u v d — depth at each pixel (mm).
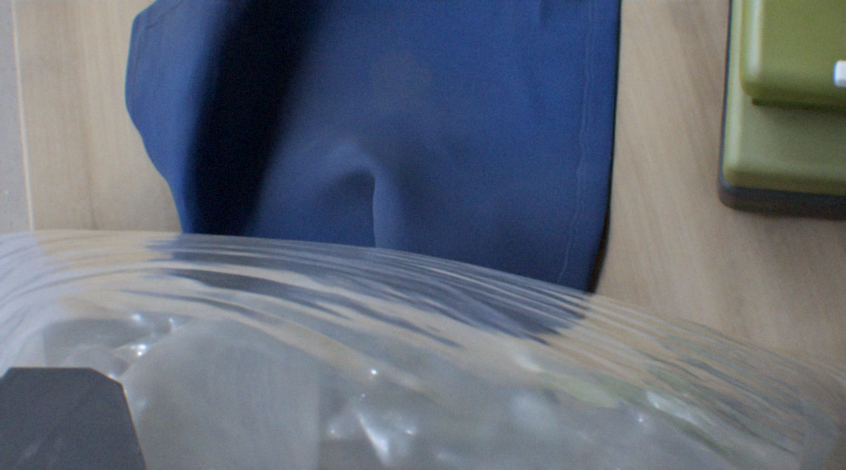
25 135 492
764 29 380
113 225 474
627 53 463
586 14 469
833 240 431
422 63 473
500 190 448
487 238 433
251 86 465
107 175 481
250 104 466
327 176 451
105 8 503
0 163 1544
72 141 487
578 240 439
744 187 419
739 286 432
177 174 442
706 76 456
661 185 446
